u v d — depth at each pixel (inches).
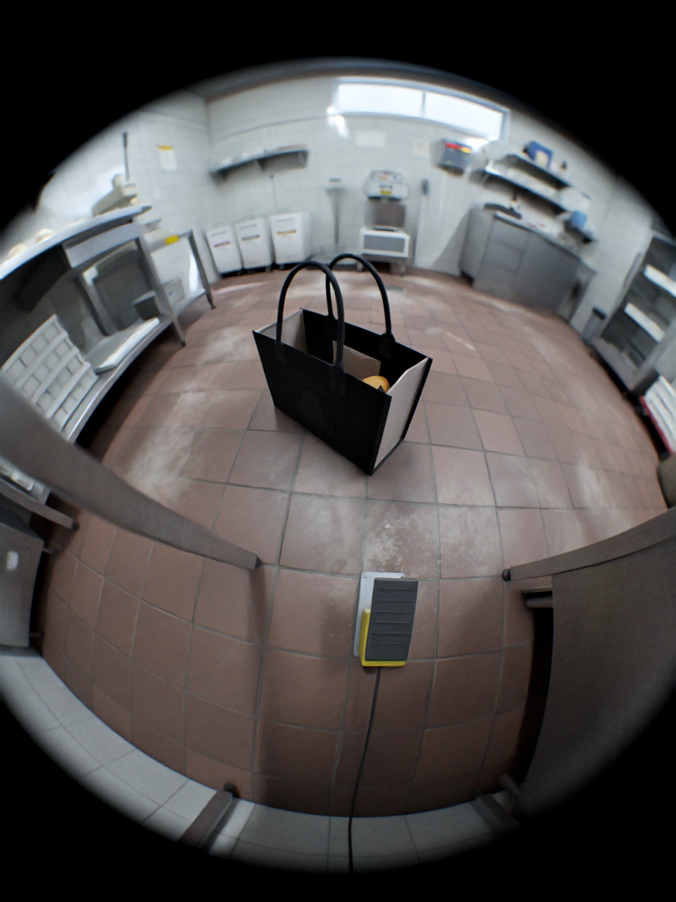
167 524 8.32
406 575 20.00
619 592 6.48
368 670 15.49
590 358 49.42
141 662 13.77
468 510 23.02
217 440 28.29
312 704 13.71
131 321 42.82
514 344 43.85
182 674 14.05
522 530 21.36
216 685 14.00
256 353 38.48
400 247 56.56
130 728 8.34
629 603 5.31
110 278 29.51
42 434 2.74
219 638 16.64
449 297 57.54
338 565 20.68
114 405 34.39
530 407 31.74
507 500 23.36
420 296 55.47
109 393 37.02
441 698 13.29
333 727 12.38
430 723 11.91
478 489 24.27
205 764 8.18
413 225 63.05
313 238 74.06
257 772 8.71
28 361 11.30
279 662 15.86
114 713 8.80
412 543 21.57
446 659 15.42
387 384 21.43
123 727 8.04
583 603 9.40
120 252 22.23
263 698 13.79
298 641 16.99
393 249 57.70
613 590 7.05
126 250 22.43
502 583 18.68
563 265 40.50
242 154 33.27
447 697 13.26
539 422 30.05
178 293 43.69
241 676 14.83
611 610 6.58
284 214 51.17
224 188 47.12
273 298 54.38
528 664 13.43
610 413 33.42
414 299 53.55
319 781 8.53
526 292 58.15
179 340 41.01
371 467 23.66
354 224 66.81
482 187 37.57
